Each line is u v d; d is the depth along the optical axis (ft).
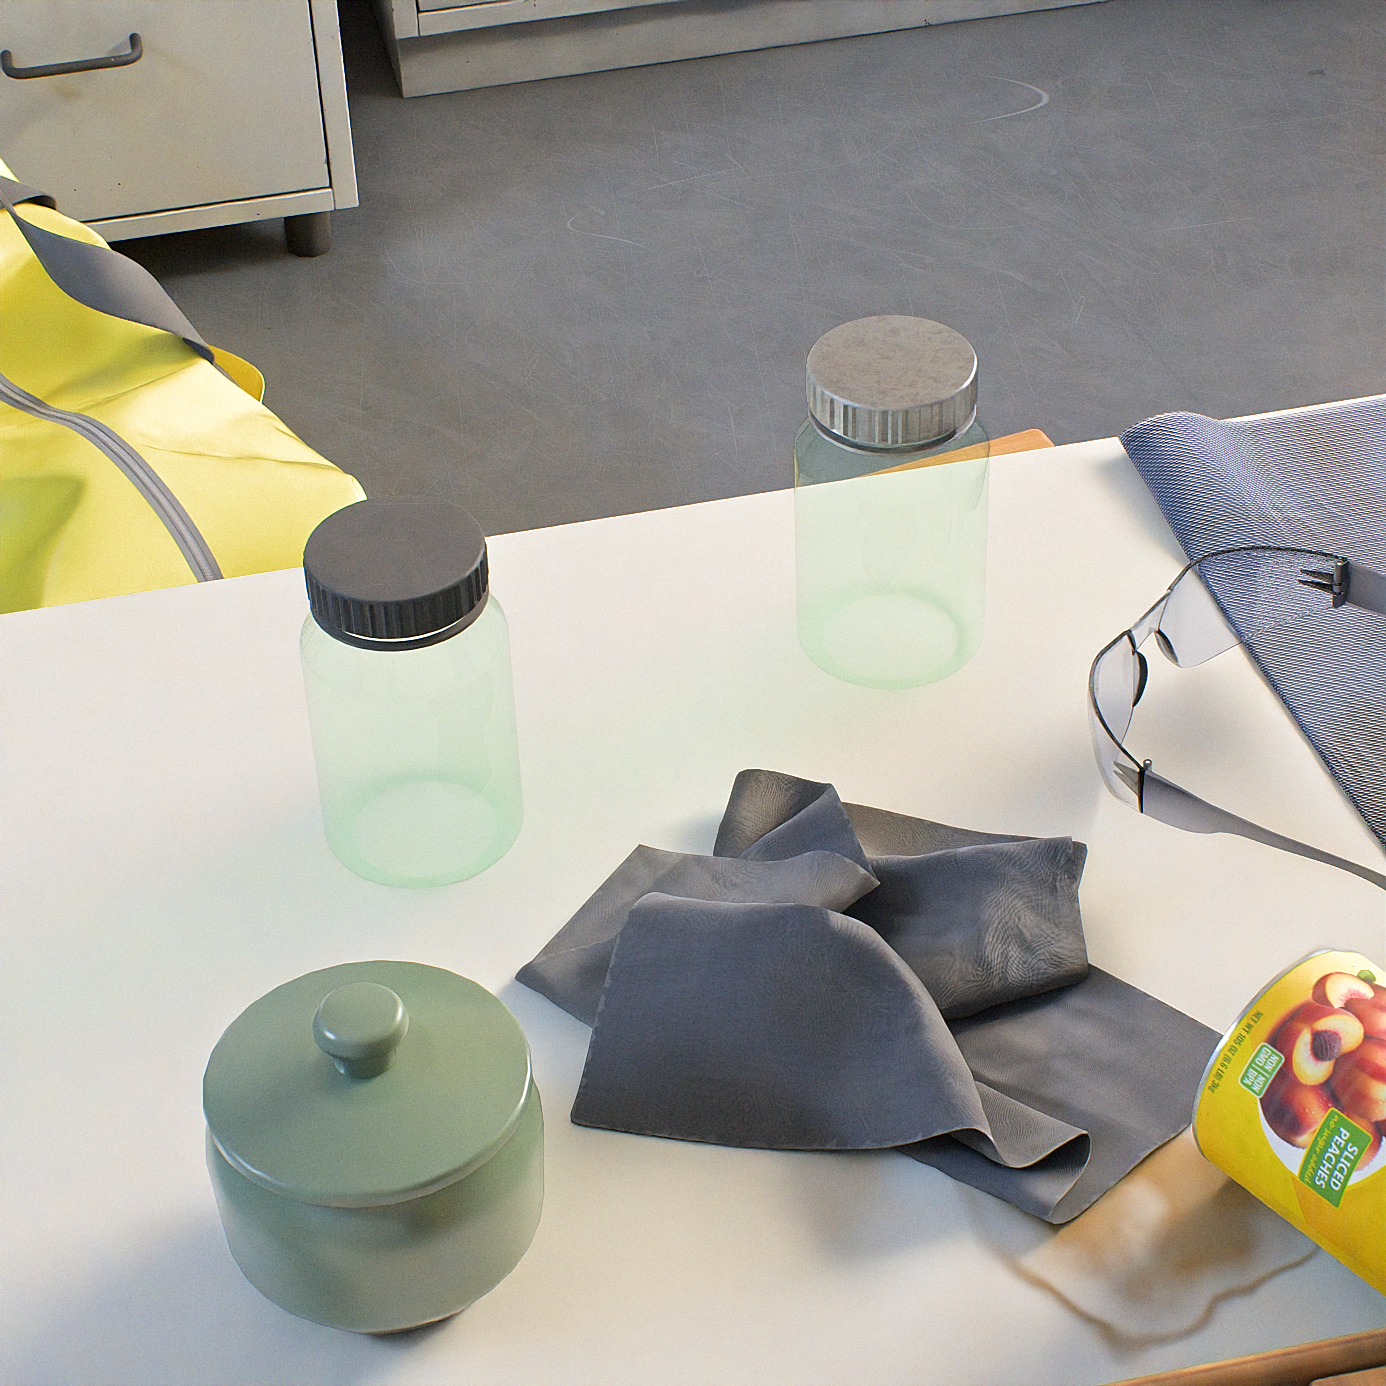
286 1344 3.190
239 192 8.987
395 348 8.913
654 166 9.600
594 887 3.671
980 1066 3.435
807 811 3.659
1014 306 8.979
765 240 9.274
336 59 8.809
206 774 3.838
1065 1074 3.419
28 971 3.596
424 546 3.505
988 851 3.573
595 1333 3.189
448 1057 3.128
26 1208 3.333
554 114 9.847
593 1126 3.392
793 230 9.310
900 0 10.112
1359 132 9.628
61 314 7.333
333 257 9.274
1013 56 10.032
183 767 3.849
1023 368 8.750
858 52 10.079
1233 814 3.564
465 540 3.511
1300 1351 2.939
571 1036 3.496
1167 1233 3.261
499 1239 3.135
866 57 10.054
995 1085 3.414
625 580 4.096
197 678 3.974
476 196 9.502
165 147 8.855
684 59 10.073
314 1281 3.099
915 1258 3.248
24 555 6.553
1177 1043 3.454
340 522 3.542
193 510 6.508
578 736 3.870
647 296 9.072
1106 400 8.626
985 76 9.944
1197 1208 3.284
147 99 8.758
